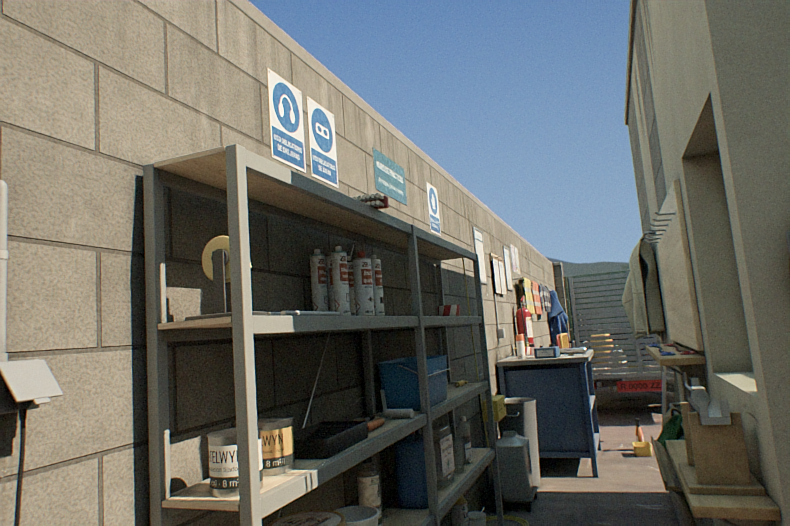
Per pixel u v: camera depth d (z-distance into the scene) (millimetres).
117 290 1157
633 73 3048
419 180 3212
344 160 2282
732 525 1155
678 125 1717
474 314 4090
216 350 1420
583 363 4301
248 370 1095
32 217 1003
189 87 1442
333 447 1440
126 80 1246
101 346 1105
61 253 1048
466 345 3769
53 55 1081
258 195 1521
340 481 1939
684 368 2378
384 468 2294
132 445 1147
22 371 877
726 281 1663
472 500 3460
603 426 6145
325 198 1507
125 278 1180
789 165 1084
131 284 1193
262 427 1292
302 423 1755
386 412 1997
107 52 1205
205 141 1476
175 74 1398
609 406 7488
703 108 1324
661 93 2014
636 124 3272
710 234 1690
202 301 1393
